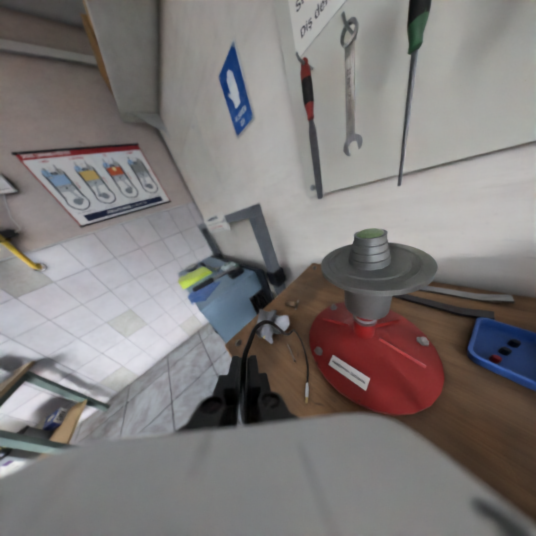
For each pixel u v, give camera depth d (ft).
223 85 1.682
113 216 3.547
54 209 2.914
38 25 2.375
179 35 1.737
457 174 0.858
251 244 3.468
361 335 0.882
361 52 0.837
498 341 0.742
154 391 3.935
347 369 0.830
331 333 1.054
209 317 2.362
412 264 0.548
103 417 3.680
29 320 2.919
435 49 0.671
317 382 0.877
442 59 0.673
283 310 1.539
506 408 0.559
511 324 0.790
